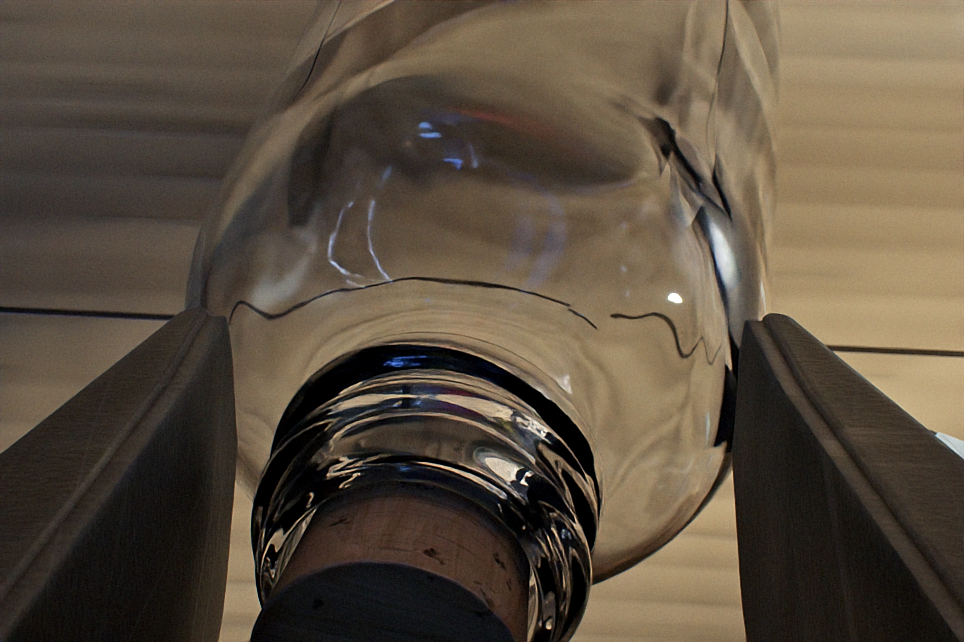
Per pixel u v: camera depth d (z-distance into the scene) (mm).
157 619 120
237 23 216
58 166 225
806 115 214
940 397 226
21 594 91
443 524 124
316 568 120
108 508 105
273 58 217
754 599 139
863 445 112
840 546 110
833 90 212
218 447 140
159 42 218
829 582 114
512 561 126
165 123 222
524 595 127
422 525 123
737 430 148
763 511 134
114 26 218
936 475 107
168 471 121
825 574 115
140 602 115
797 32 210
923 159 214
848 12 208
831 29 209
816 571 117
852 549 108
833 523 112
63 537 99
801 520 121
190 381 127
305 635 122
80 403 119
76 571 99
